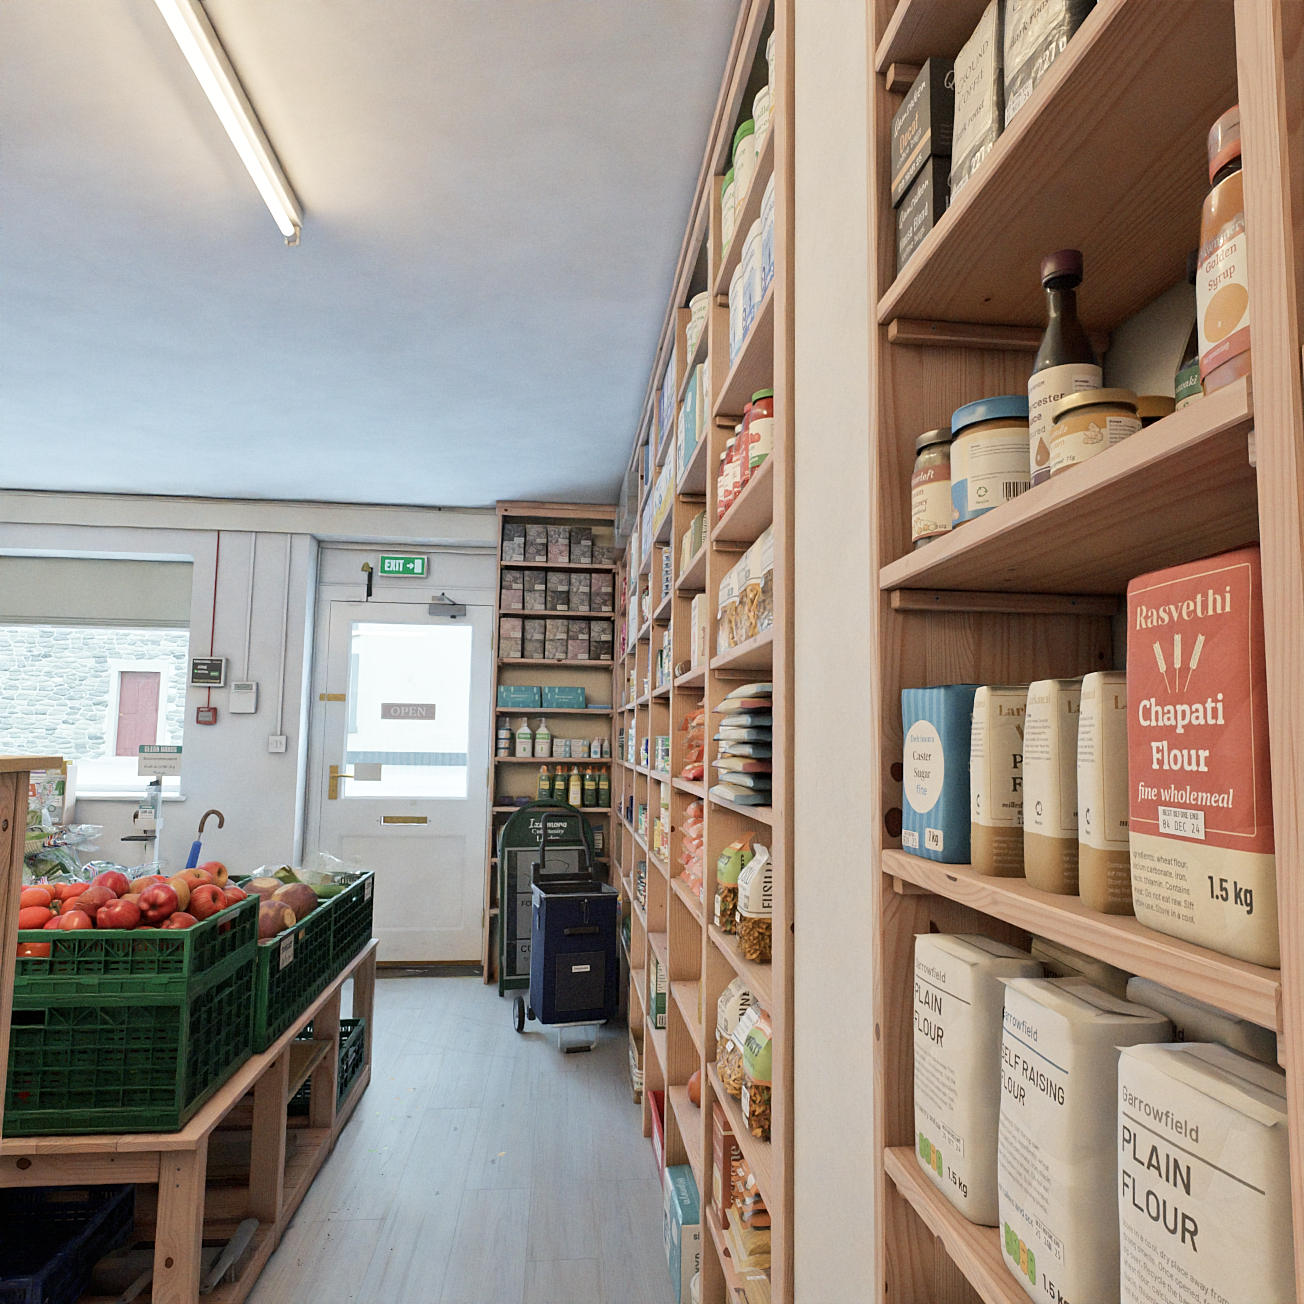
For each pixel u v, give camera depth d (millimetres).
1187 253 724
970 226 691
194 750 4648
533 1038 3707
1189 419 420
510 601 4689
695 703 2351
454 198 2086
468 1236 2227
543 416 3486
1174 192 645
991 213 674
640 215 2142
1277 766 363
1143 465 455
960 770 721
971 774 691
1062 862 572
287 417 3540
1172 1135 443
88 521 4672
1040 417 625
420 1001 4203
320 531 4794
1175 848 445
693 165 1954
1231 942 404
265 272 2433
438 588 5039
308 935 2435
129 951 1688
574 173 1987
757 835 1753
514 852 4450
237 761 4666
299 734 4711
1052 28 576
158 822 4184
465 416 3499
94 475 4379
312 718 4899
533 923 3754
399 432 3694
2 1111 1117
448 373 3089
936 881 689
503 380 3142
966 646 836
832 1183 952
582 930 3556
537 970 3617
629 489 3755
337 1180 2497
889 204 868
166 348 2922
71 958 1667
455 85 1725
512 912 4381
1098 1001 571
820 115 1103
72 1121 1644
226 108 1685
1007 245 716
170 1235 1645
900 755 819
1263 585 372
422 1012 4035
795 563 1169
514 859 4442
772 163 1416
